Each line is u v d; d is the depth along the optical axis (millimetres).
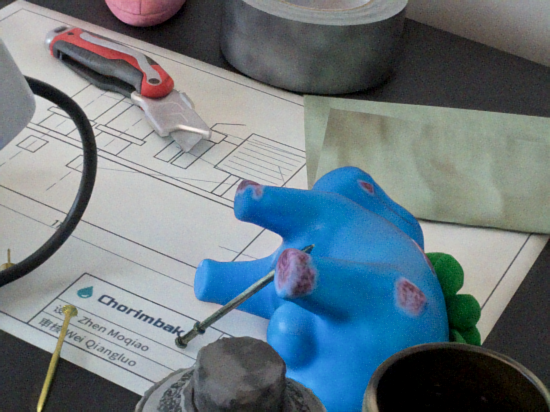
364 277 523
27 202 707
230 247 692
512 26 938
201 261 627
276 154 775
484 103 856
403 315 525
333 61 828
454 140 806
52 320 626
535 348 647
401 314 525
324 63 828
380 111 829
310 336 540
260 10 821
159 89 787
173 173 746
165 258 678
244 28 837
